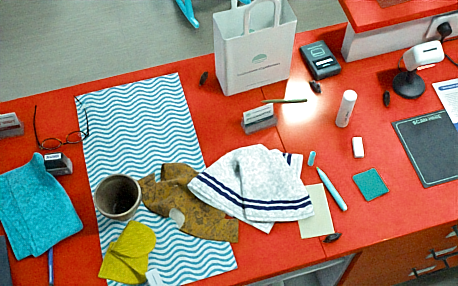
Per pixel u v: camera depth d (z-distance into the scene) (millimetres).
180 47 2827
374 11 1504
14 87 2713
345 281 1691
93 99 1592
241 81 1555
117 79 1627
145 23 2907
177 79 1624
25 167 1476
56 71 2759
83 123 1553
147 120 1556
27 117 1565
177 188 1432
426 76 1624
